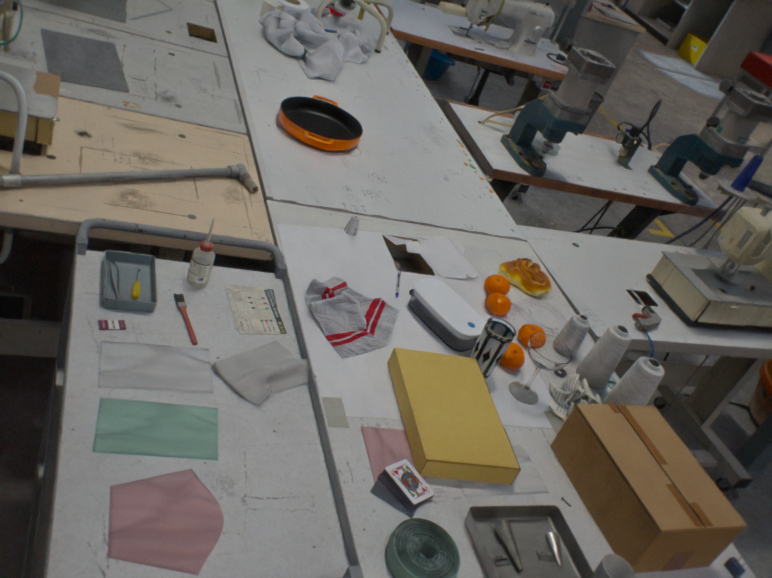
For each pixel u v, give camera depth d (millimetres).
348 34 3267
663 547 1474
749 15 8811
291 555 1250
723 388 3127
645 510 1470
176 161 2114
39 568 1451
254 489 1325
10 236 1917
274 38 3032
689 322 2382
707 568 1585
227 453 1366
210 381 1488
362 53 3244
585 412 1632
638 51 8886
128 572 1143
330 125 2651
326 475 1401
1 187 1773
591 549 1515
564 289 2332
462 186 2636
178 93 2440
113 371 1429
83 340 1467
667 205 3208
